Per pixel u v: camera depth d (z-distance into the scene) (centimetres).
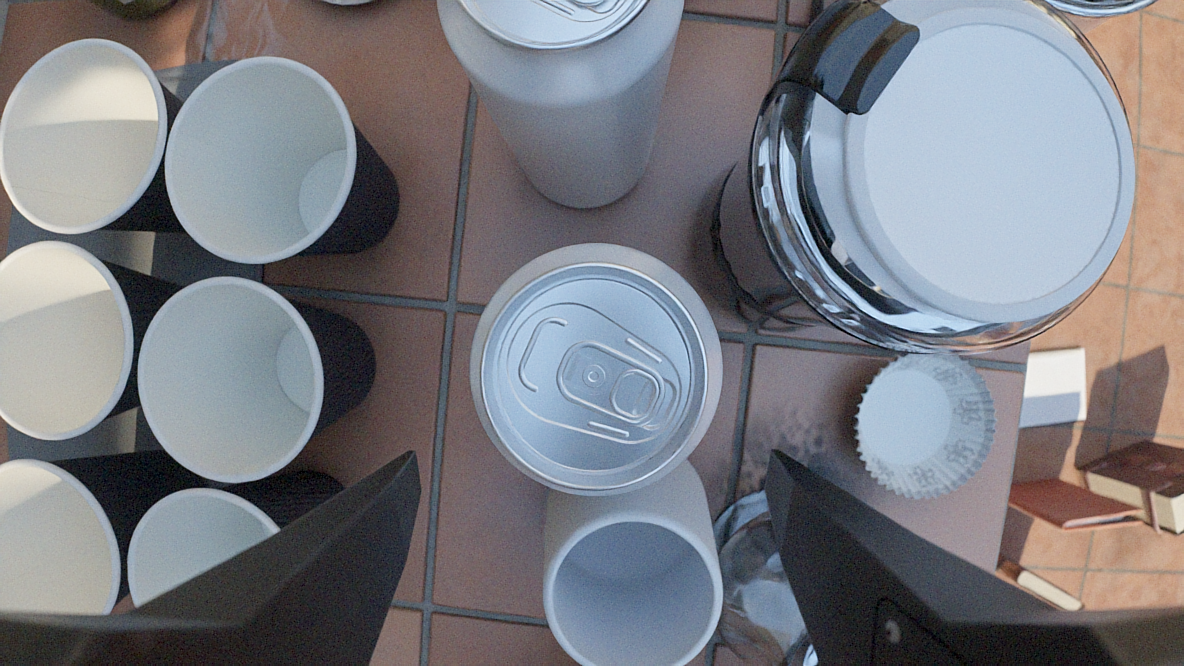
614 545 31.0
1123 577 117.8
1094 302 115.3
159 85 21.8
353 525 9.4
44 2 30.8
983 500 31.3
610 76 15.1
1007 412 31.0
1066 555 117.8
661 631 23.8
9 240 30.5
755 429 31.3
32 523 25.2
